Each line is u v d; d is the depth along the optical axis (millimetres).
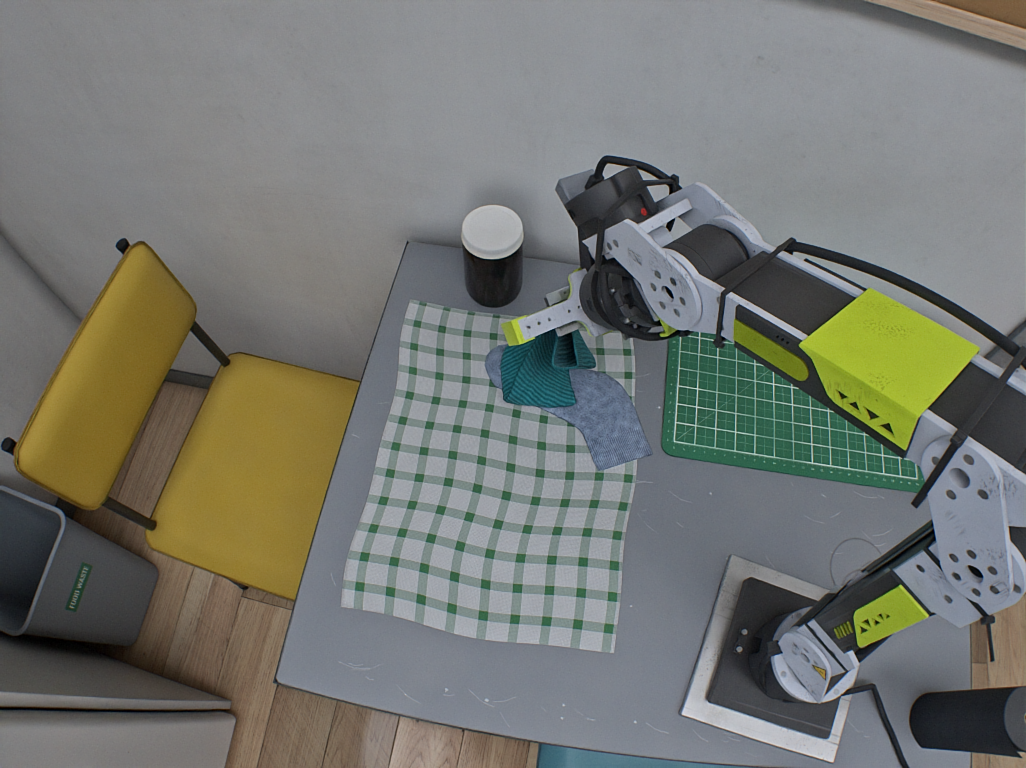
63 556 993
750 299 351
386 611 645
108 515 1416
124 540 1388
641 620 641
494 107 656
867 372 289
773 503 700
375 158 756
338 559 672
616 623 639
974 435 250
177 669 1252
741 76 559
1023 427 245
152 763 847
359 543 679
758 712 570
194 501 962
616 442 727
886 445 292
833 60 515
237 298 1133
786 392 764
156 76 671
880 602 355
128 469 1476
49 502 1321
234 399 1051
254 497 969
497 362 777
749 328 345
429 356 791
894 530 681
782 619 566
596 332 548
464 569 667
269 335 1246
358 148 744
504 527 689
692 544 680
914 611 327
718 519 693
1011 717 434
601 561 671
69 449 723
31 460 669
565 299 566
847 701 583
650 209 443
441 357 790
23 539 1148
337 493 707
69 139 790
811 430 740
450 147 720
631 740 583
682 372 778
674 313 404
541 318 534
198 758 1005
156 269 839
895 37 474
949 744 507
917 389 273
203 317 1229
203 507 957
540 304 829
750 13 497
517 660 623
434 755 1188
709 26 519
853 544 675
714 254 380
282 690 1243
